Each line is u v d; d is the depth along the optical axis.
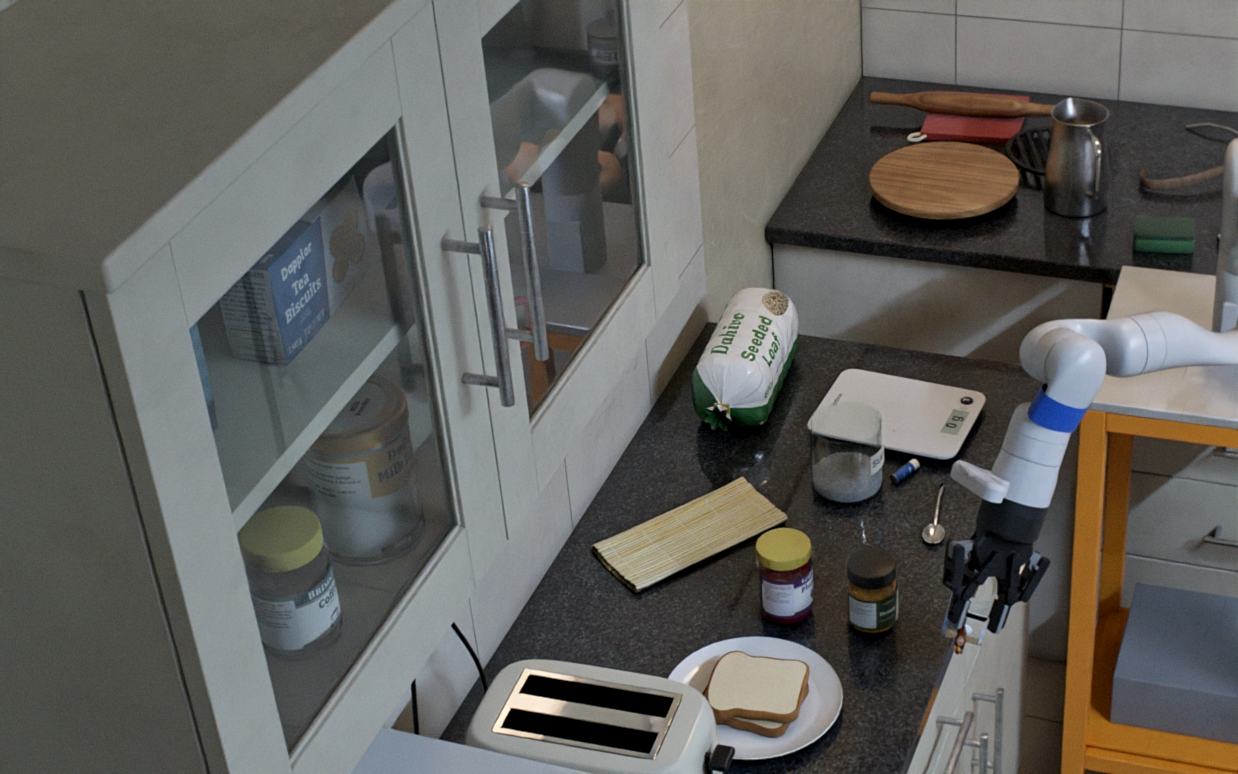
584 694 2.271
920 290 3.442
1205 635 3.328
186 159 1.314
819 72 3.629
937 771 2.730
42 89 1.423
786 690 2.461
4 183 1.307
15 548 1.404
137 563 1.364
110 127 1.363
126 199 1.275
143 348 1.282
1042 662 3.780
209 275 1.342
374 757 2.075
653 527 2.780
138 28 1.498
